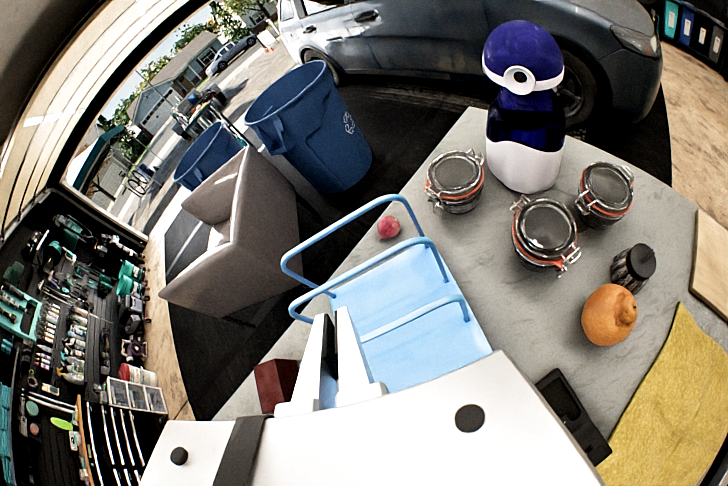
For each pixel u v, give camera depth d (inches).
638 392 4.92
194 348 68.40
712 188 17.82
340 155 60.60
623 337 5.73
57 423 18.12
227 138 64.56
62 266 66.09
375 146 74.28
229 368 58.26
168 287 38.17
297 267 45.77
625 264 7.41
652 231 7.65
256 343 58.52
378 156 71.45
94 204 107.17
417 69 67.58
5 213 26.16
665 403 3.55
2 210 23.60
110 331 77.12
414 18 49.50
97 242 110.91
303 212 73.95
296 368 13.53
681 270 5.73
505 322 10.30
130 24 48.61
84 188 196.07
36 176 47.20
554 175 11.27
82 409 29.33
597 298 7.12
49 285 54.16
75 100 50.96
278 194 50.93
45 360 30.69
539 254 8.75
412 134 69.93
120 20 39.09
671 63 30.77
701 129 21.32
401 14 50.63
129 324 84.53
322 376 3.36
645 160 32.98
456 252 13.17
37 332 32.97
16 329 23.97
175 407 59.89
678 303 5.31
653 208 7.95
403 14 50.27
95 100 79.54
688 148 24.73
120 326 85.85
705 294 3.93
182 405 59.04
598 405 6.03
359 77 105.22
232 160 49.55
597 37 22.98
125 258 116.07
